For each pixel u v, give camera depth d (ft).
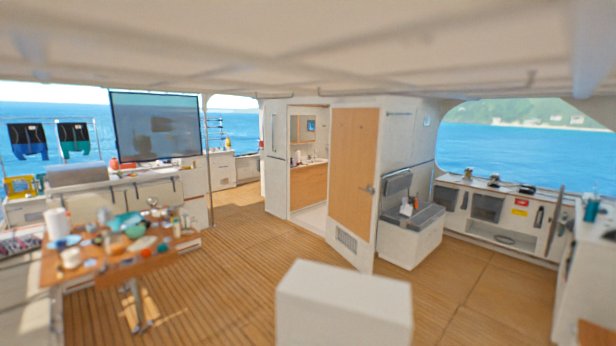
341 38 2.778
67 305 7.803
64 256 5.548
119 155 10.058
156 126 10.806
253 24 2.376
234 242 11.678
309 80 6.594
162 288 8.608
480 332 7.093
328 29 2.482
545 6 1.685
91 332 6.880
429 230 10.031
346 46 2.819
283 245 11.491
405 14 2.072
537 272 9.848
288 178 13.701
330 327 4.787
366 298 4.811
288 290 4.989
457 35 2.602
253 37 2.823
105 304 7.867
